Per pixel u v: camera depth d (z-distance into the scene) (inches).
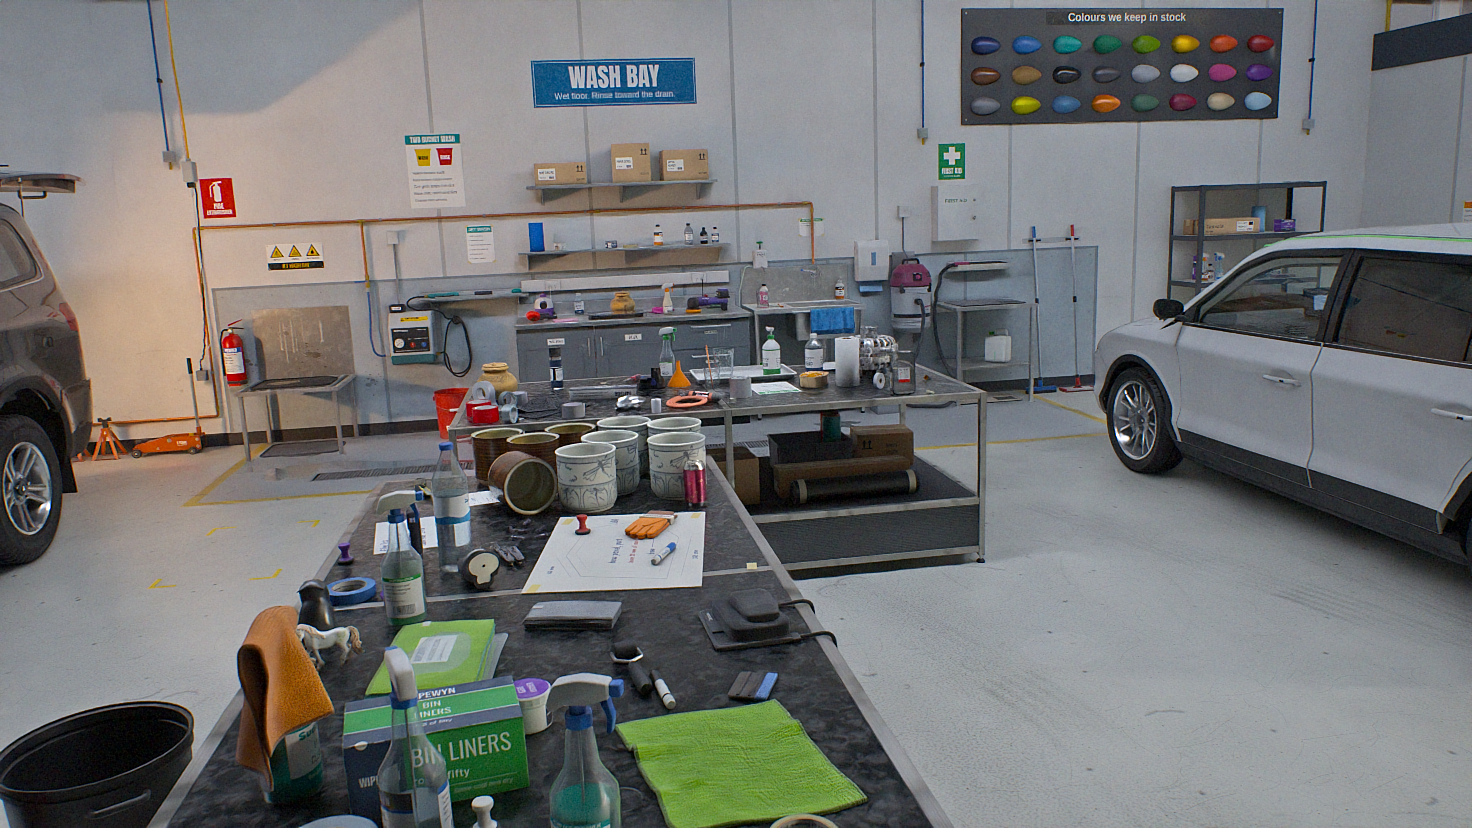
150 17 292.37
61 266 302.79
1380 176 359.35
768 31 323.45
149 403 314.14
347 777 57.66
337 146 309.17
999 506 223.78
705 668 76.45
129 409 313.51
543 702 67.72
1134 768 118.86
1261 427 200.34
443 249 319.79
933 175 340.87
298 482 269.70
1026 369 359.23
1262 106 353.12
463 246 320.68
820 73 328.55
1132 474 245.05
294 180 308.99
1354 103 360.82
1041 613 164.91
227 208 307.22
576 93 317.35
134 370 311.64
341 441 300.07
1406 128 346.54
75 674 155.70
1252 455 202.94
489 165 317.39
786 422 321.16
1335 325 180.73
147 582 196.21
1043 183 347.60
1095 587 174.93
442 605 91.10
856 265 339.37
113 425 313.61
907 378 182.67
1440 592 166.01
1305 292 225.50
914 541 186.59
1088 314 359.16
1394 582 171.14
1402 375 164.72
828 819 56.84
